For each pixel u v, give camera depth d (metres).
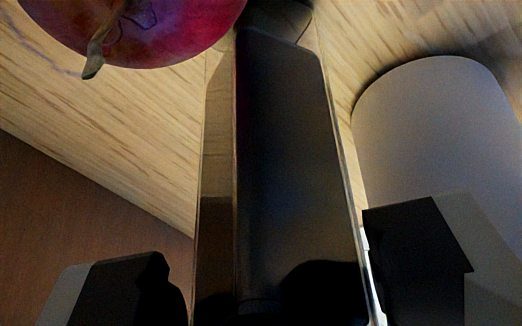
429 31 0.131
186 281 0.199
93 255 0.164
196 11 0.083
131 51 0.087
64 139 0.160
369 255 0.072
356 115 0.146
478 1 0.124
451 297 0.053
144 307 0.061
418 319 0.055
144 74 0.139
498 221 0.098
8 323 0.131
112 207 0.181
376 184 0.127
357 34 0.131
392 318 0.061
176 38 0.087
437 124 0.119
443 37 0.133
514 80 0.146
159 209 0.195
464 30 0.131
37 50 0.131
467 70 0.130
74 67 0.136
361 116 0.142
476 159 0.109
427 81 0.129
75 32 0.083
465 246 0.054
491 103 0.123
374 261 0.065
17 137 0.158
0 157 0.150
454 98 0.123
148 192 0.186
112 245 0.173
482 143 0.112
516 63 0.141
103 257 0.167
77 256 0.158
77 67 0.137
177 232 0.207
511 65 0.142
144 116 0.153
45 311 0.062
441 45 0.135
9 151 0.154
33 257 0.145
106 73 0.139
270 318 0.067
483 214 0.058
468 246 0.054
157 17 0.081
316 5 0.124
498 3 0.125
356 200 0.195
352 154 0.172
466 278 0.051
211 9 0.085
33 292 0.141
